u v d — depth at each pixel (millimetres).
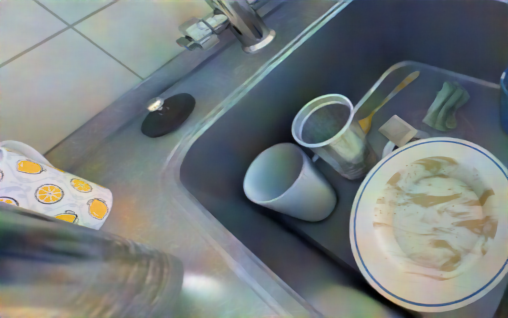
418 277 295
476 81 500
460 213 357
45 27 241
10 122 238
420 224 355
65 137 275
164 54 334
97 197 230
